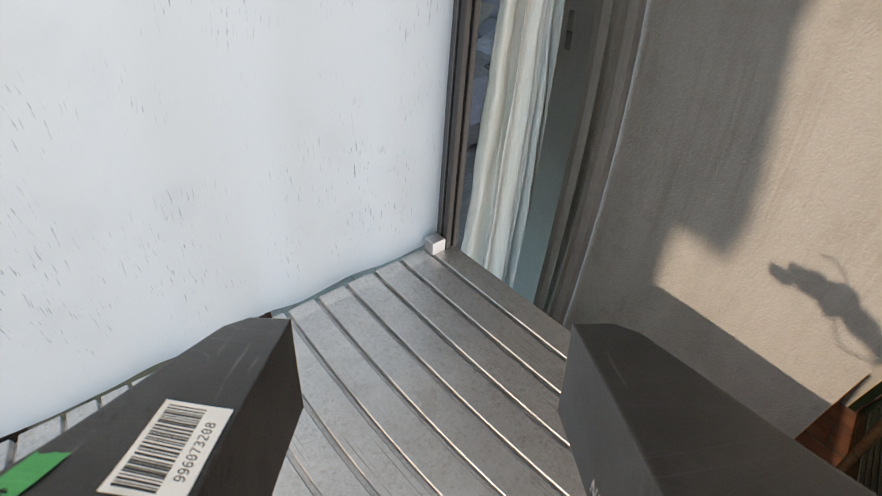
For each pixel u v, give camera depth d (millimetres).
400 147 720
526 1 1125
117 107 401
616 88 1077
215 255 591
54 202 397
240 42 471
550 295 1526
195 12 415
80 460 51
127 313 530
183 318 594
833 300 818
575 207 1321
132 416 62
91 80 368
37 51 327
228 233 594
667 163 1081
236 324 96
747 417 66
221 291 623
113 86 387
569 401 99
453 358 670
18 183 362
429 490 512
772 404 1009
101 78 374
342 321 714
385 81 636
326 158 645
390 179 741
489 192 1567
